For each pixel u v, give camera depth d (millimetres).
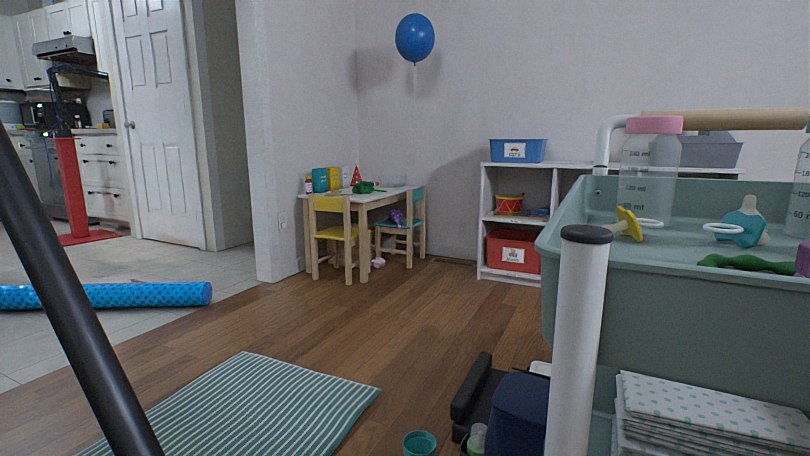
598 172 573
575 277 172
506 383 900
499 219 2300
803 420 451
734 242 420
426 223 2926
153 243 3263
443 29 2613
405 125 2857
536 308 2017
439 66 2670
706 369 176
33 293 1954
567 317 177
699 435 459
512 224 2620
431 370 1483
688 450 468
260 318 1910
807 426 442
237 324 1849
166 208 3194
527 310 1994
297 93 2414
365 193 2496
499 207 2473
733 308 166
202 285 2010
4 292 1952
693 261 356
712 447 462
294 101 2397
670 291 175
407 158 2898
